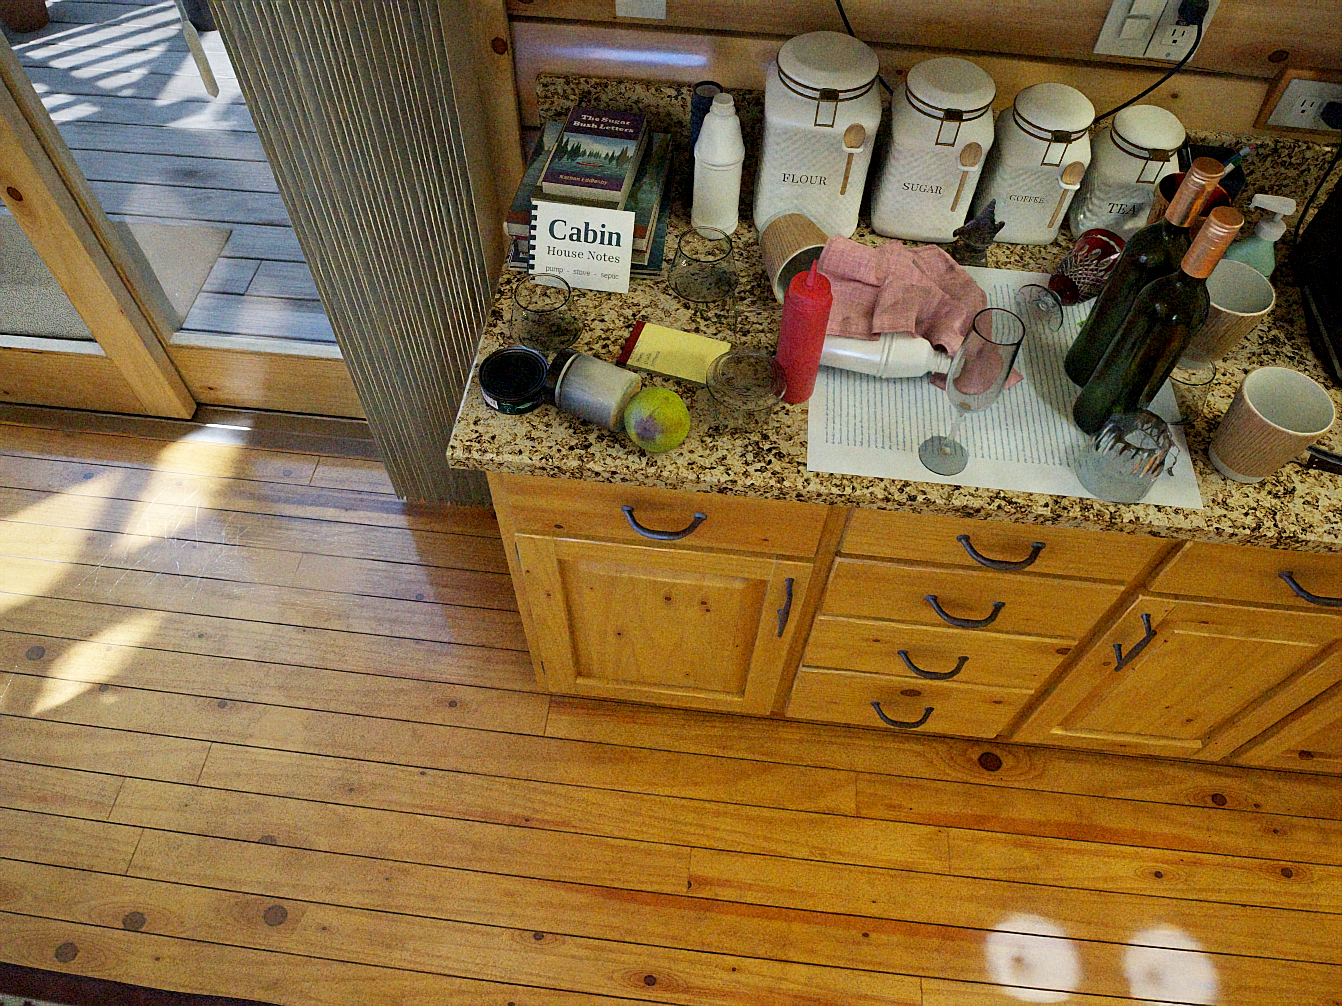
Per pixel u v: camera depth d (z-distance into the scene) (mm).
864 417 1135
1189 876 1710
